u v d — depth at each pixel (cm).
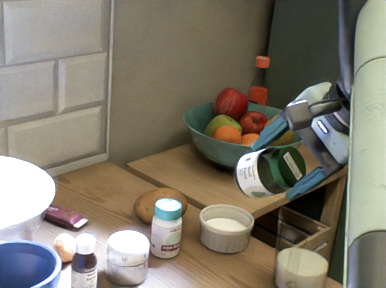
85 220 106.3
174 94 141.7
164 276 94.8
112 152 133.3
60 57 115.0
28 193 98.1
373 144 26.4
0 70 106.8
